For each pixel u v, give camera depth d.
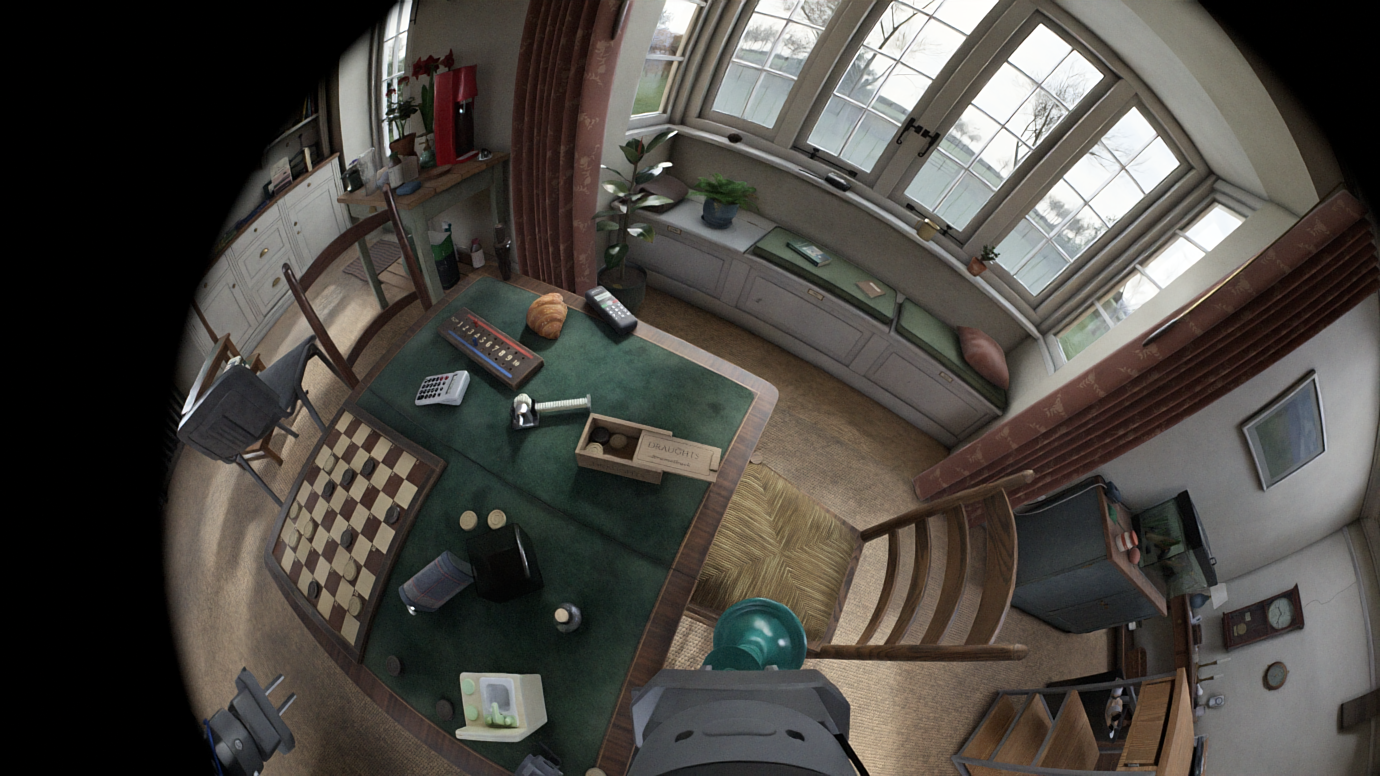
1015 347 1.798
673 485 0.560
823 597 0.888
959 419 1.878
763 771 0.073
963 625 1.628
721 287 1.582
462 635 0.338
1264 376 0.535
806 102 0.980
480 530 0.400
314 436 0.570
